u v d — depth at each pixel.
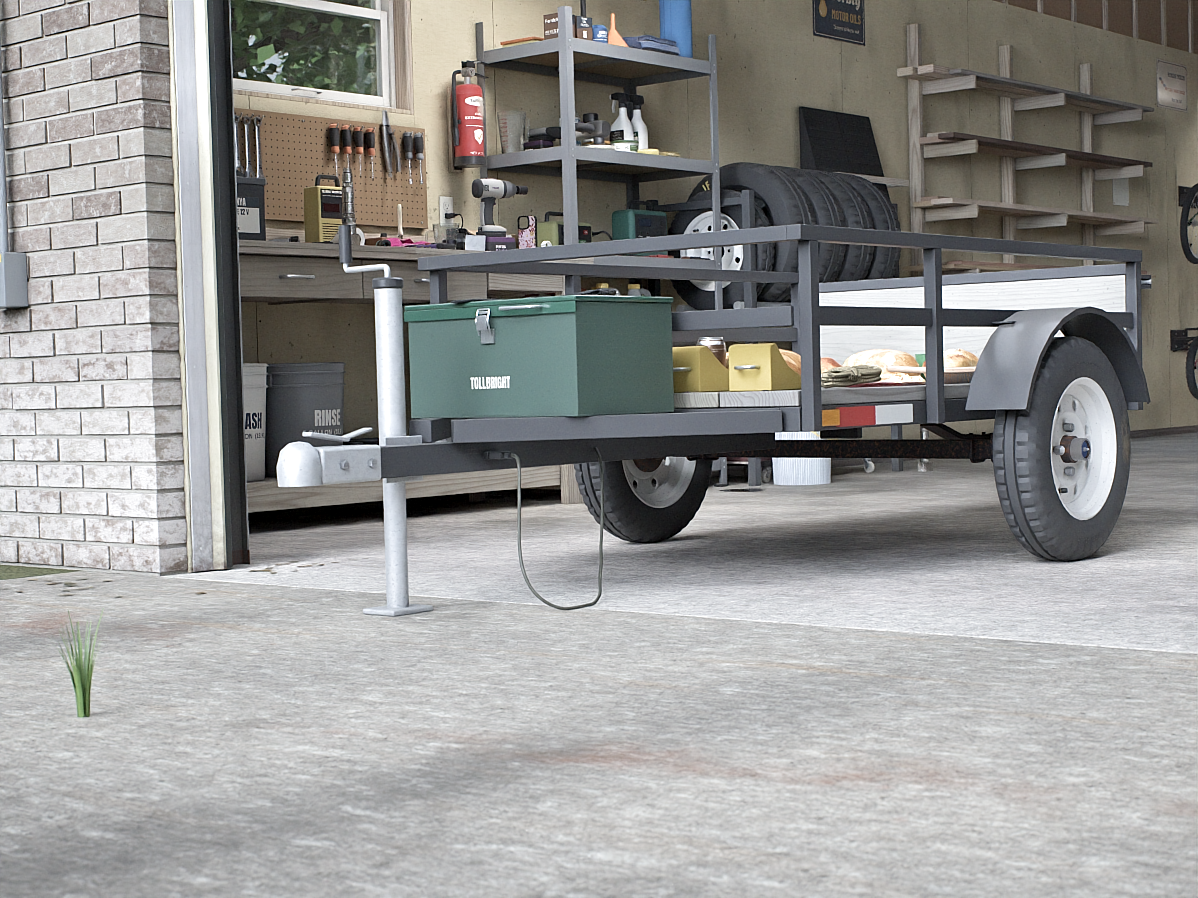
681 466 5.407
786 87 9.006
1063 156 10.347
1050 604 3.678
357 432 3.659
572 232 7.170
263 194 6.023
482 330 3.945
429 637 3.450
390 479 3.777
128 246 4.735
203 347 4.798
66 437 4.955
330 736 2.500
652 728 2.494
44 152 4.943
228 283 4.931
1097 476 4.586
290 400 6.269
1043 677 2.816
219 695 2.860
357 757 2.354
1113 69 11.577
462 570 4.666
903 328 5.495
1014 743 2.327
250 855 1.874
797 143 9.076
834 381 4.197
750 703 2.663
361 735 2.501
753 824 1.946
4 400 5.123
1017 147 10.022
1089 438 4.586
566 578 4.410
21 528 5.098
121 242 4.764
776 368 4.037
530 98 7.673
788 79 9.018
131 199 4.719
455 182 7.356
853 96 9.436
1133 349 4.616
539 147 7.547
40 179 4.964
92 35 4.791
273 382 6.282
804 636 3.326
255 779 2.238
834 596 3.909
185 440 4.764
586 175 7.919
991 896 1.655
